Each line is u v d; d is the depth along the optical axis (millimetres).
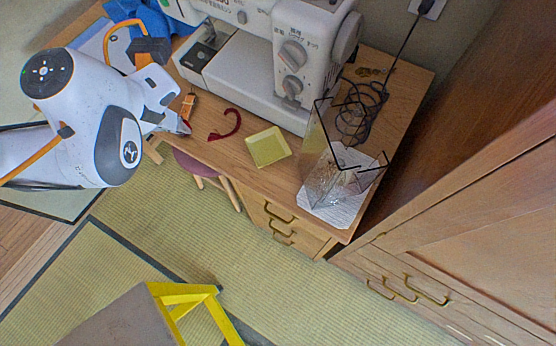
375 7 692
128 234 1317
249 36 690
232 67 654
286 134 675
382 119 684
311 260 1253
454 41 659
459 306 703
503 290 491
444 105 526
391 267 741
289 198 613
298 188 621
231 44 682
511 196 276
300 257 1259
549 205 259
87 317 1186
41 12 835
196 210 1354
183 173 1430
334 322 1157
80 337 540
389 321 1154
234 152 659
